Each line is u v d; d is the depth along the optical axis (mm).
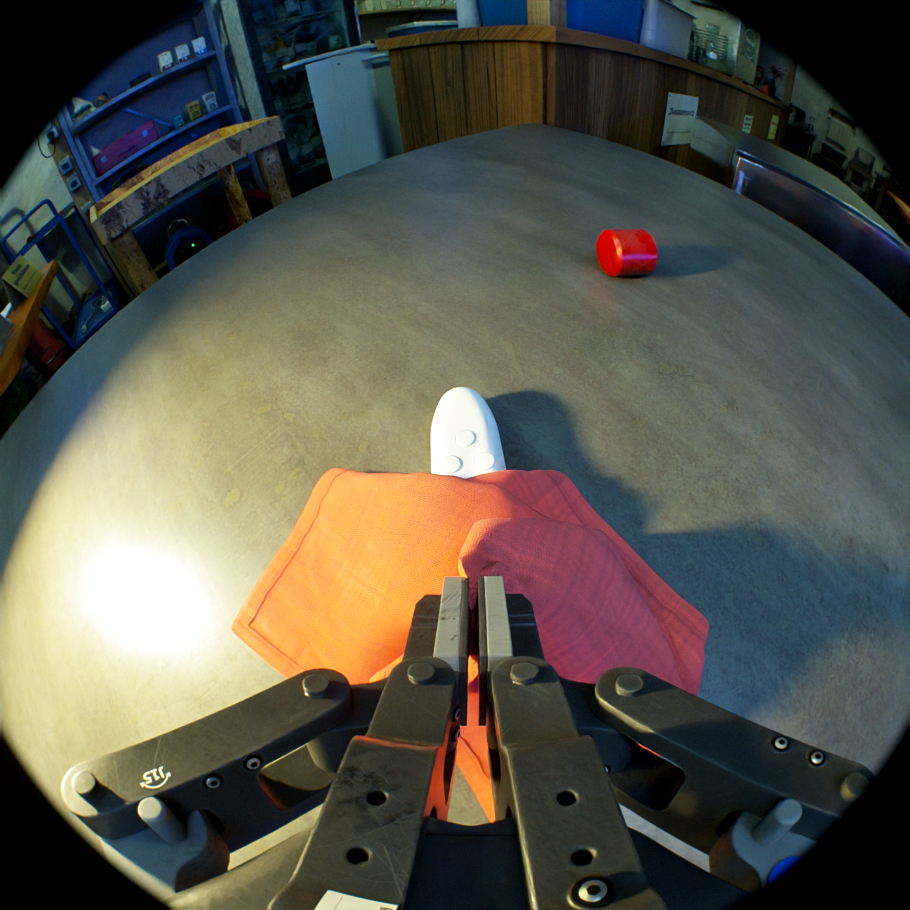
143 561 193
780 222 383
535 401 229
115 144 989
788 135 3276
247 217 1350
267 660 163
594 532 152
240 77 1164
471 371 244
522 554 129
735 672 141
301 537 194
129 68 803
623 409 222
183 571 190
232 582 186
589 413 222
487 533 128
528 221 345
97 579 187
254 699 56
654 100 720
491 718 65
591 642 132
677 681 132
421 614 94
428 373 246
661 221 349
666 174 443
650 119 777
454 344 258
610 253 270
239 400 251
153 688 153
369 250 334
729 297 277
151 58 850
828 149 2639
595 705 58
